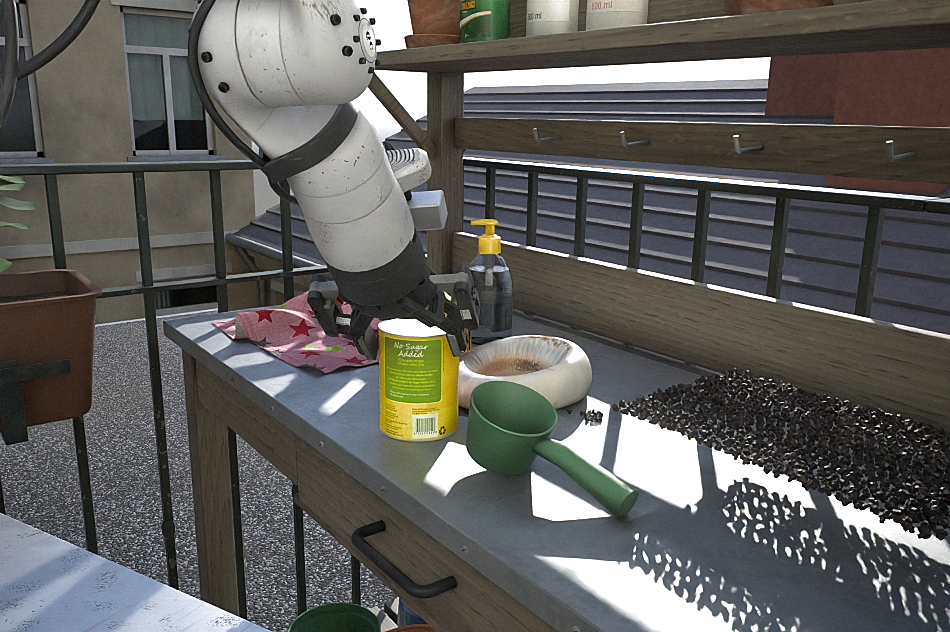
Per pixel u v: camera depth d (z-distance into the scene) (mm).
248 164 1180
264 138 491
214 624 517
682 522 592
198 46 447
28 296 991
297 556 1399
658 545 559
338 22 428
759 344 892
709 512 608
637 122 991
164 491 1223
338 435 739
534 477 661
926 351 748
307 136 505
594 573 523
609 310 1071
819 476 544
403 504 637
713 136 905
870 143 766
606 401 841
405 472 666
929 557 551
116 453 2605
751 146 868
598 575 521
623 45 775
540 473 668
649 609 486
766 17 651
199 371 1104
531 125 1148
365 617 1244
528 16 971
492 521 588
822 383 837
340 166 506
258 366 935
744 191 936
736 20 674
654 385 894
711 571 528
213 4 443
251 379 889
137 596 545
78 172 1045
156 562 1984
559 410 813
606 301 1073
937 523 483
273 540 2099
